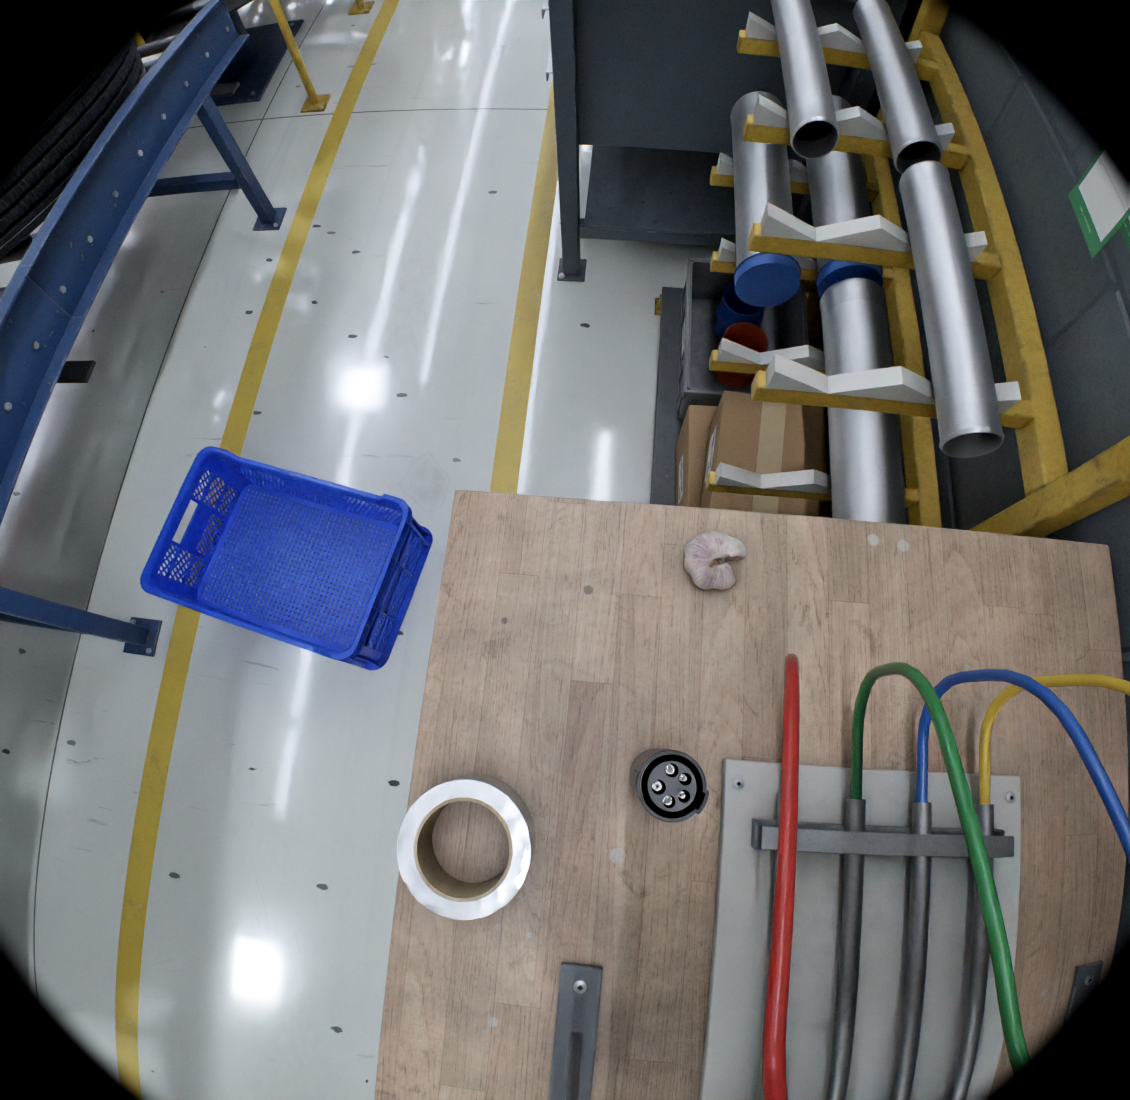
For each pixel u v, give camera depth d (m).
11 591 1.086
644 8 1.050
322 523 1.583
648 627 0.559
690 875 0.499
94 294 1.217
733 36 1.084
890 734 0.523
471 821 0.518
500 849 0.511
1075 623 0.541
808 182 1.103
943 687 0.468
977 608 0.550
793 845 0.282
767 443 1.113
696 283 1.542
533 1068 0.460
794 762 0.317
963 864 0.478
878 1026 0.446
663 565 0.574
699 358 1.549
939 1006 0.446
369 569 1.543
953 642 0.543
